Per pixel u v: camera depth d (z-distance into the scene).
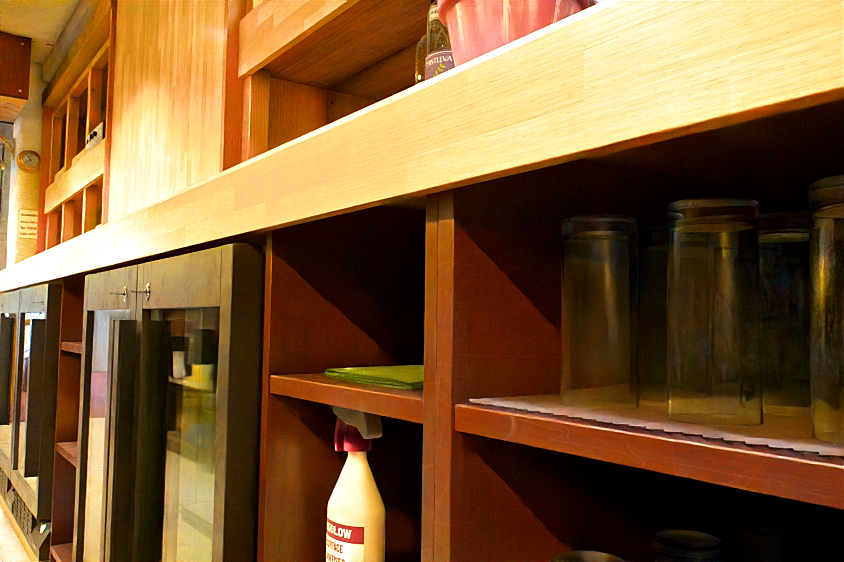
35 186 4.149
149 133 2.356
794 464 0.379
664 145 0.666
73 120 3.765
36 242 4.122
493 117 0.538
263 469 0.910
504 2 0.634
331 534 0.861
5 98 3.784
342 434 0.916
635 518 0.740
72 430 2.095
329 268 0.969
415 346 1.045
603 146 0.453
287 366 0.928
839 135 0.623
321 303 0.960
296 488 0.928
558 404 0.584
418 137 0.616
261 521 0.907
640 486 0.747
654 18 0.425
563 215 0.699
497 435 0.566
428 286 0.644
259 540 0.909
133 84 2.560
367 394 0.722
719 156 0.705
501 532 0.636
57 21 3.578
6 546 2.406
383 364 1.012
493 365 0.639
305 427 0.939
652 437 0.450
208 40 1.926
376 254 1.013
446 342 0.619
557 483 0.678
